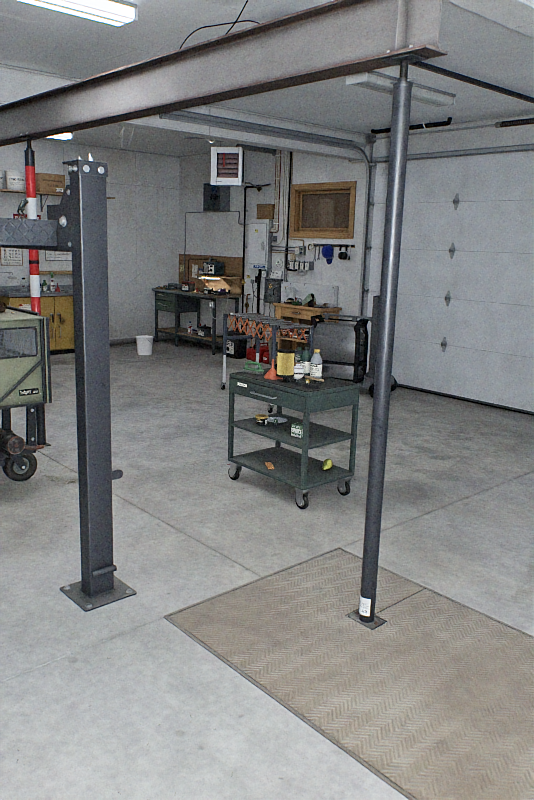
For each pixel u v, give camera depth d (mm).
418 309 8212
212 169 9148
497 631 3151
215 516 4388
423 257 8071
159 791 2192
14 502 4516
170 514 4398
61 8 3903
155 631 3084
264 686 2717
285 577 3598
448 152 7611
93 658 2873
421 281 8132
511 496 4903
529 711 2612
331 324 8122
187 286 10950
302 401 4359
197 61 3645
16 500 4551
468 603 3409
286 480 4573
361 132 8444
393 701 2645
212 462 5451
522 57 4931
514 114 7025
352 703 2627
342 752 2384
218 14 4195
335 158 8952
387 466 5484
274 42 3211
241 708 2593
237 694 2672
